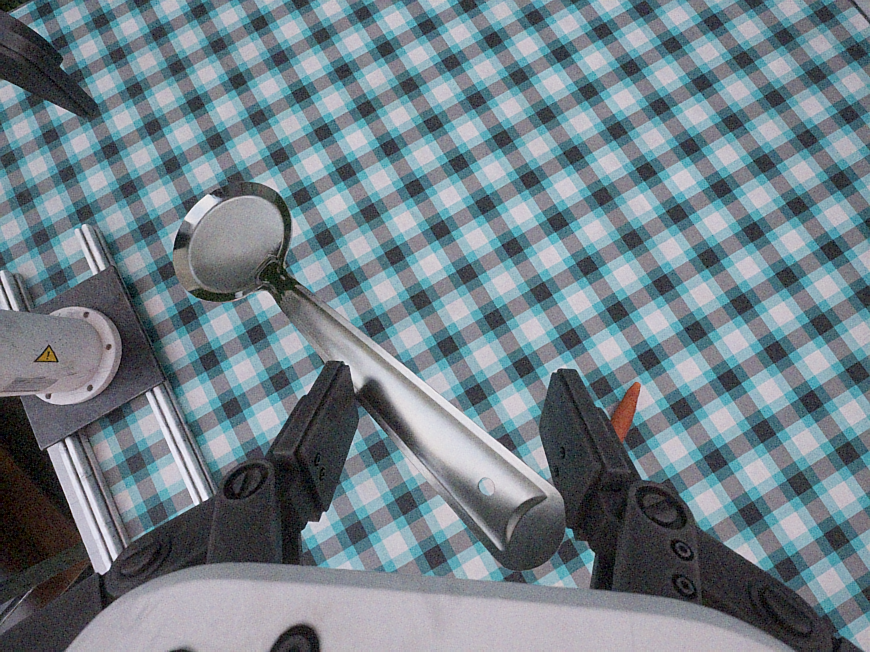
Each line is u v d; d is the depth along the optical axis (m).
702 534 0.065
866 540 0.369
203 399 0.415
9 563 1.026
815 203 0.417
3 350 0.299
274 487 0.070
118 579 0.059
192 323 0.427
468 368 0.408
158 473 0.406
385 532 0.388
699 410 0.392
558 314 0.412
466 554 0.382
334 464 0.097
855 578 0.364
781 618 0.052
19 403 0.444
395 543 0.386
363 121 0.453
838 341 0.396
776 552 0.371
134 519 0.400
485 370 0.407
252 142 0.455
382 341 0.415
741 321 0.403
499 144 0.442
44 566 0.909
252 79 0.467
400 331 0.416
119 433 0.413
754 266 0.410
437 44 0.464
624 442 0.391
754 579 0.058
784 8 0.452
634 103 0.442
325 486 0.090
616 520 0.068
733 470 0.383
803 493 0.377
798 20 0.449
